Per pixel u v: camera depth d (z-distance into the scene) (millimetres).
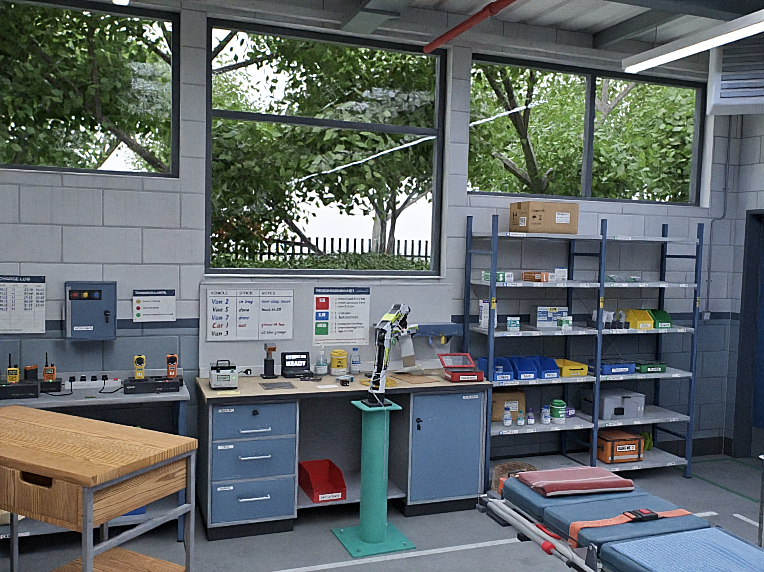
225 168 11146
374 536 4044
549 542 2410
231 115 4560
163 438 2652
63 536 4071
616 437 5274
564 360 5350
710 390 5989
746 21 4038
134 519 3939
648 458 5415
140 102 9940
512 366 4924
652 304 5717
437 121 5074
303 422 4729
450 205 5036
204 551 3917
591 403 5287
